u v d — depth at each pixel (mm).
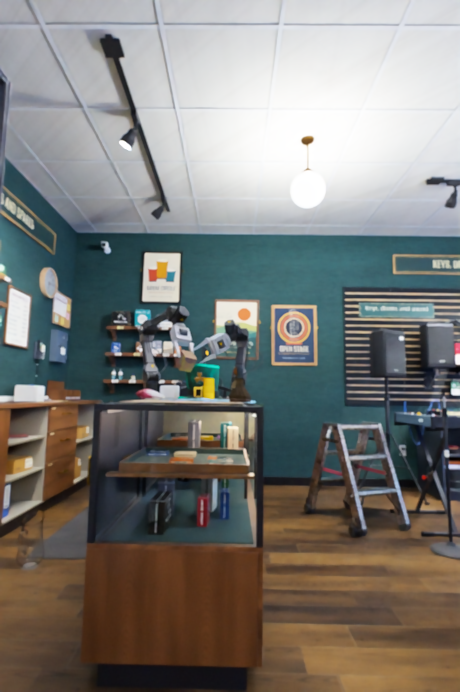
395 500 3074
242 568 1374
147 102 2694
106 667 1369
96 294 4783
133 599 1366
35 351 3857
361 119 2823
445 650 1589
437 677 1434
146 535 1470
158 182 3670
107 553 1385
